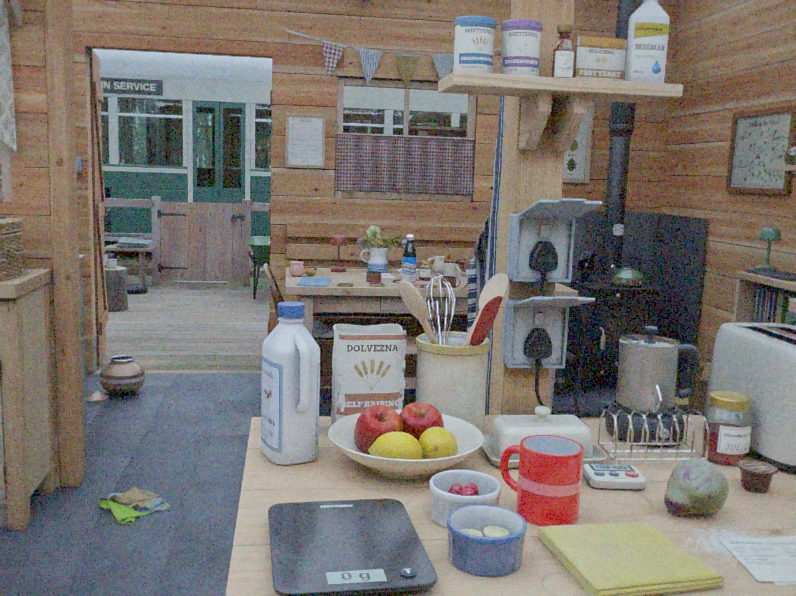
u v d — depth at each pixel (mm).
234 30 4767
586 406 4609
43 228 3046
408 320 4820
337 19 4838
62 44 2943
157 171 10856
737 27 4431
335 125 4938
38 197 3024
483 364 1290
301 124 4902
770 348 1225
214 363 5366
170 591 2458
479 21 1246
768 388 1221
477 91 1308
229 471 3453
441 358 1267
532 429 1192
